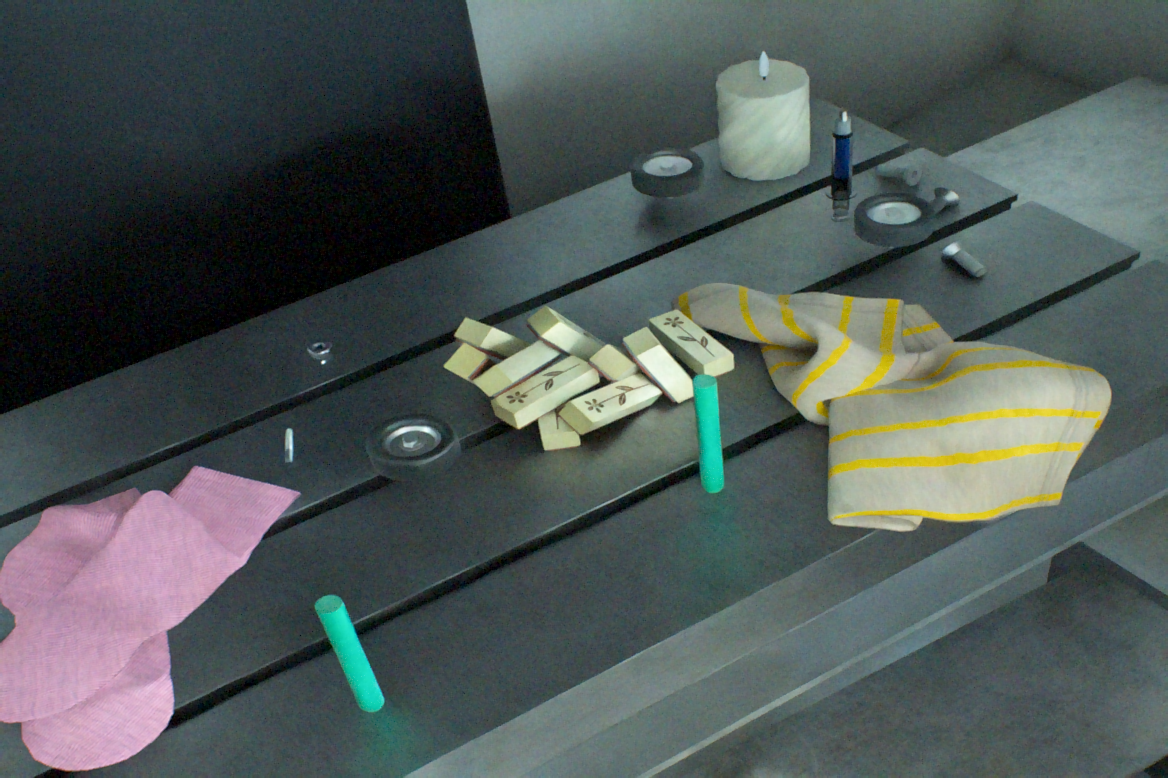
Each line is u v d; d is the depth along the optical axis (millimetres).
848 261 1285
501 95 1666
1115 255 1261
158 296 1569
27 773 955
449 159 1655
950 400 1086
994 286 1243
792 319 1159
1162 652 1252
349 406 1194
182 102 1441
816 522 1060
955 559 1143
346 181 1600
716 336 1251
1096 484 1189
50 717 982
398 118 1584
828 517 1055
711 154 1428
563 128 1744
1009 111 2020
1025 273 1253
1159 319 1195
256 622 1032
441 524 1087
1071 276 1245
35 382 1558
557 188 1800
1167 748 1178
